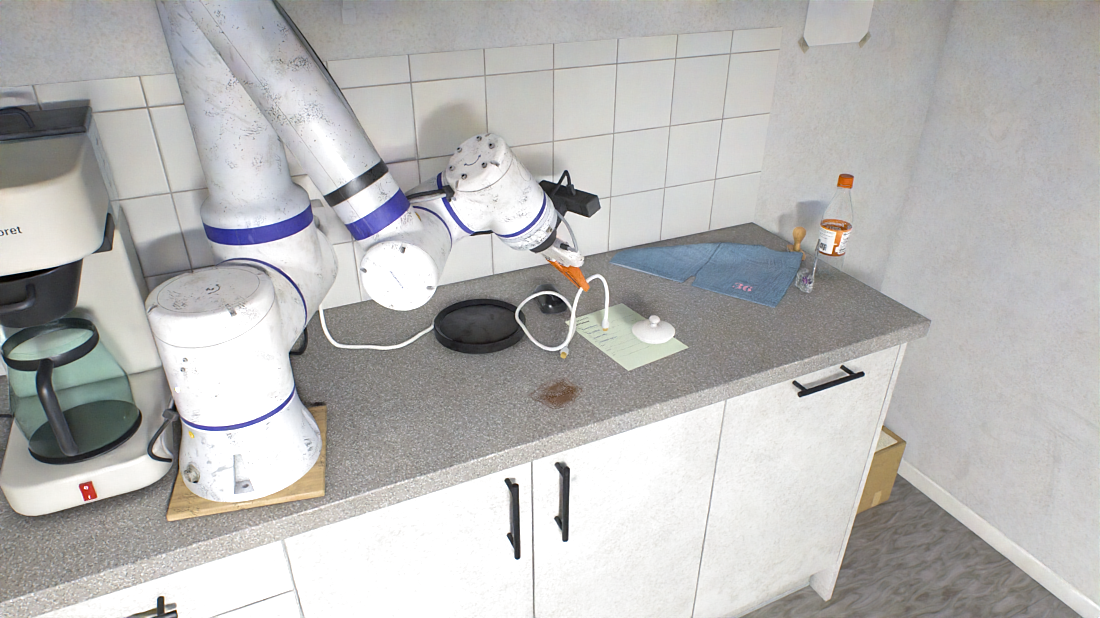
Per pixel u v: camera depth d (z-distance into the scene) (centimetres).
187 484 102.7
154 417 109.3
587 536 138.3
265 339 95.8
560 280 163.3
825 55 179.2
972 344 207.8
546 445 116.4
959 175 200.1
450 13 135.2
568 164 160.7
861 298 157.2
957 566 208.6
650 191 174.1
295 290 106.2
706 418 137.7
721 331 144.7
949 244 207.6
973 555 212.2
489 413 121.1
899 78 194.0
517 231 107.4
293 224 106.9
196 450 99.8
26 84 111.9
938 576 205.5
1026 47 176.4
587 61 151.3
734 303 154.7
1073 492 190.0
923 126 206.9
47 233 85.1
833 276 166.2
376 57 132.5
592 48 150.4
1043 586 202.4
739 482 152.6
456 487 117.4
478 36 139.5
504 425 118.4
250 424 98.4
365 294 153.5
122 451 102.6
